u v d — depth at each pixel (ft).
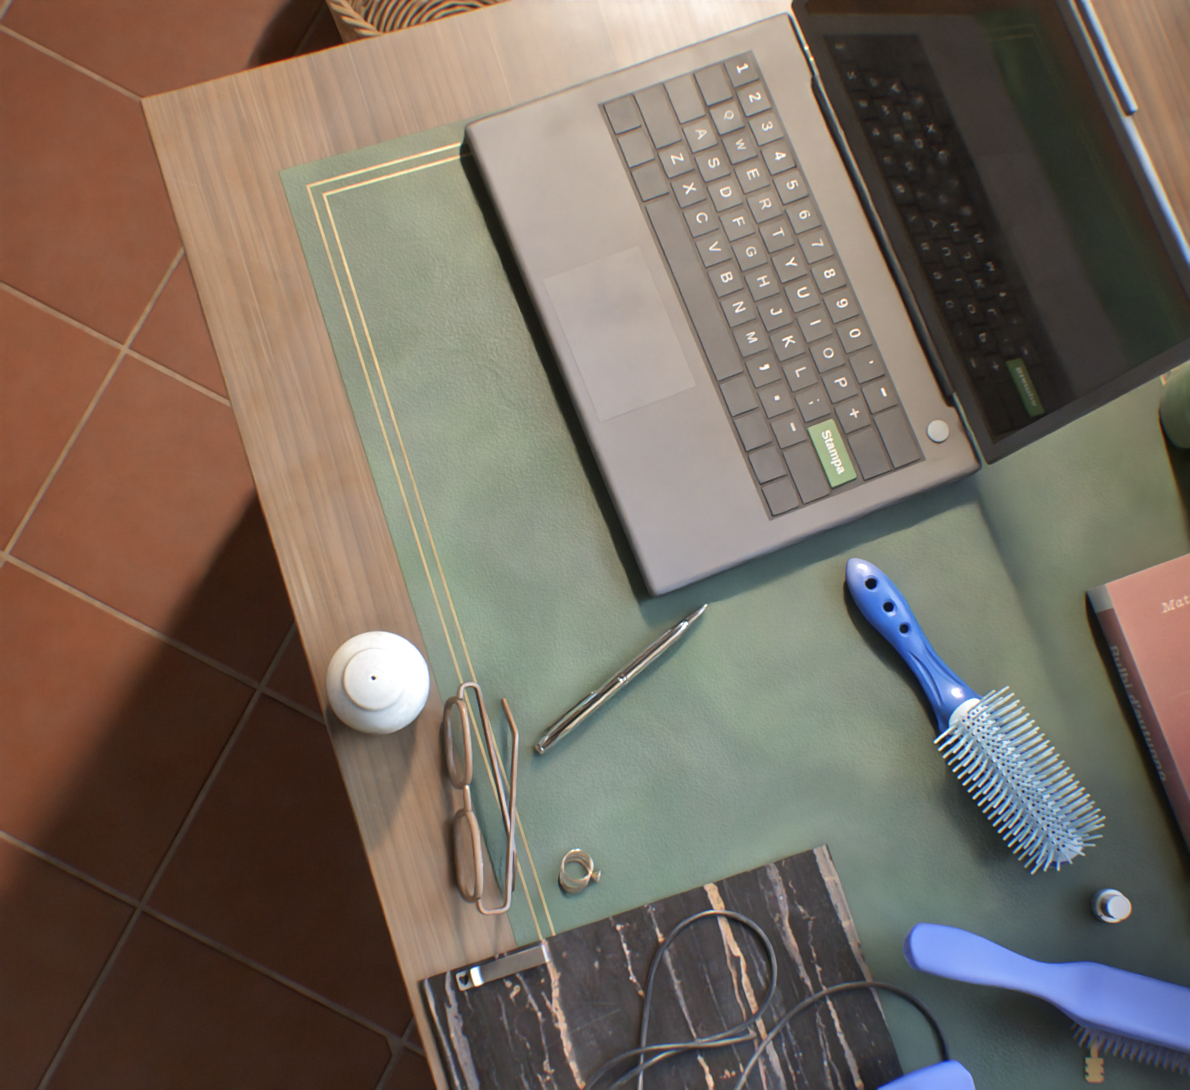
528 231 3.509
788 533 3.462
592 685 3.448
